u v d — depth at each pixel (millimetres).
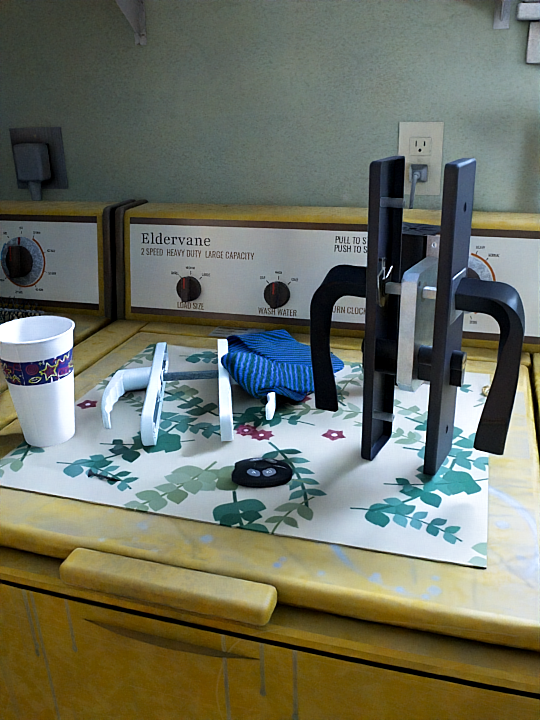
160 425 715
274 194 1168
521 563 496
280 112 1113
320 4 1032
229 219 987
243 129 1142
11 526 556
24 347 622
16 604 553
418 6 993
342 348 929
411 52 1020
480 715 450
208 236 1001
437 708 459
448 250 526
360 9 1018
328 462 636
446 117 1040
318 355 637
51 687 583
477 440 570
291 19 1053
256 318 1005
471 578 482
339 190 1132
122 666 542
